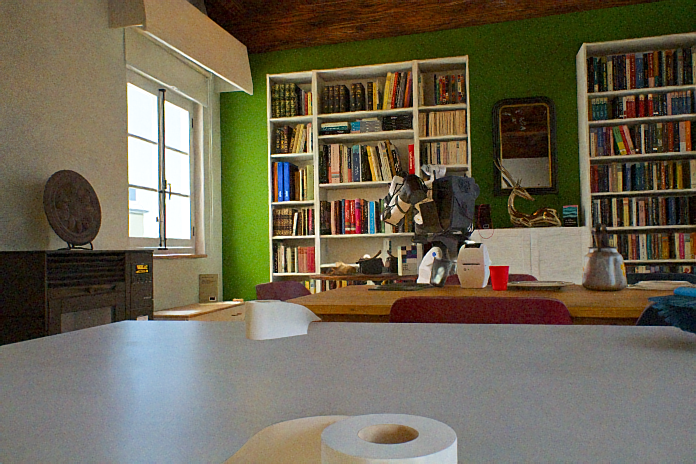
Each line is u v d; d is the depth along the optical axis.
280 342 0.957
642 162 3.824
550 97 4.204
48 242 2.831
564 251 3.875
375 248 4.461
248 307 1.003
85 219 2.748
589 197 3.862
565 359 0.764
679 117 3.768
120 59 3.458
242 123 4.759
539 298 1.316
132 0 3.318
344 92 4.313
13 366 0.801
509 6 4.165
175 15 3.603
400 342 0.930
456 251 3.045
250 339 0.998
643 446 0.429
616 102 3.873
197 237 4.474
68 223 2.623
